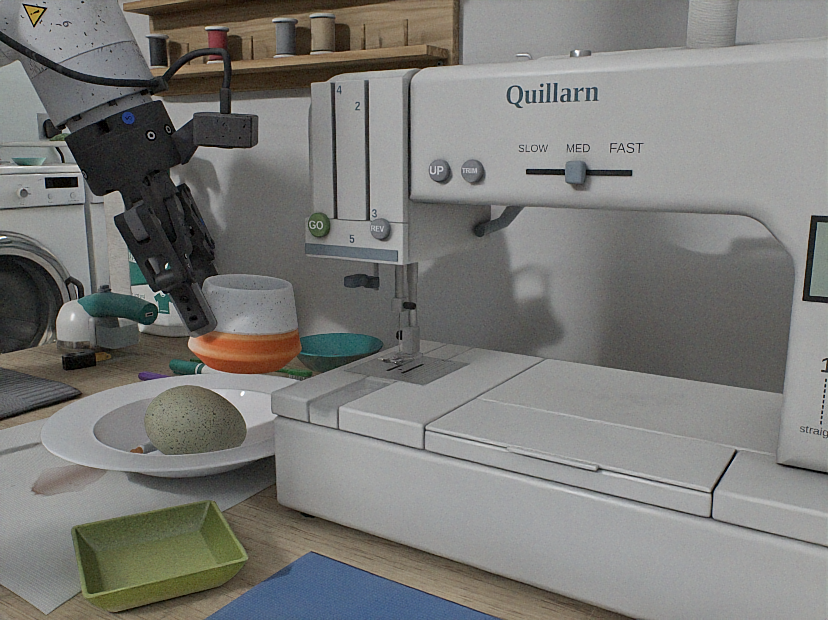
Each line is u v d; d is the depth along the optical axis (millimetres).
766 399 495
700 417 461
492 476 429
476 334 883
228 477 589
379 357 548
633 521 388
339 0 886
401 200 472
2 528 509
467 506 441
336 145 491
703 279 737
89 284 2804
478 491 435
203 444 587
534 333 843
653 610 390
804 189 356
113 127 538
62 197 2664
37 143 2935
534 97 418
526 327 847
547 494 412
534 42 786
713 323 739
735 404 485
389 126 467
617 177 402
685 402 489
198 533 492
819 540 341
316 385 525
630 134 394
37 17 513
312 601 423
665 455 404
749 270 713
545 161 422
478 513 438
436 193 464
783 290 701
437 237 510
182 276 542
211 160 1064
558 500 409
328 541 494
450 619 408
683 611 382
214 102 1042
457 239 533
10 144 3031
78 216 2737
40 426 699
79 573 417
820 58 344
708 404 485
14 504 544
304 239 998
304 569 456
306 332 1024
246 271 1064
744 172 369
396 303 546
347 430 481
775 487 365
